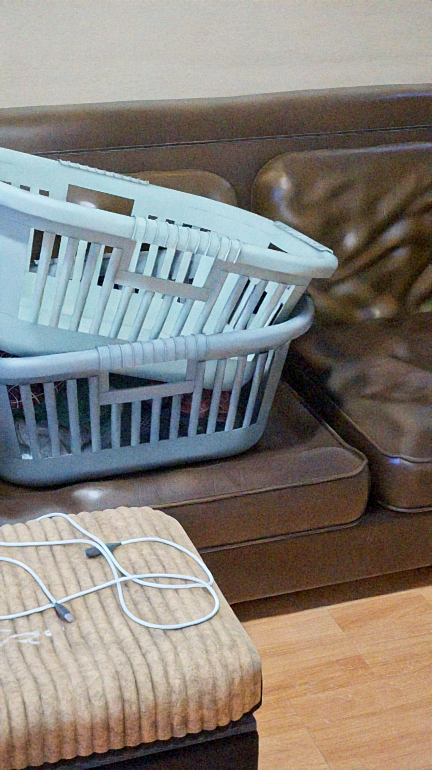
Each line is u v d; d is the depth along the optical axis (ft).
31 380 5.649
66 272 5.504
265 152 7.802
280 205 7.513
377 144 8.040
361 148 7.768
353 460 6.101
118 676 4.048
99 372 5.742
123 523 4.907
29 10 7.626
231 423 6.205
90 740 4.022
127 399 5.879
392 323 7.719
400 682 5.902
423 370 6.942
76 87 7.920
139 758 4.165
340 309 7.680
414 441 6.246
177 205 6.967
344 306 7.718
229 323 7.080
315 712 5.692
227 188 7.437
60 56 7.805
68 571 4.623
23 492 6.044
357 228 7.707
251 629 6.296
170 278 7.106
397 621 6.370
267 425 6.811
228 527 5.879
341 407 6.749
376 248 7.801
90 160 7.448
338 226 7.683
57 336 5.688
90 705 3.993
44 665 4.136
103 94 7.998
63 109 7.500
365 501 6.152
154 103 7.711
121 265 5.580
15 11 7.600
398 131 8.079
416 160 7.825
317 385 7.055
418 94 8.171
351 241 7.709
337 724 5.615
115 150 7.484
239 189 7.778
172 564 4.641
